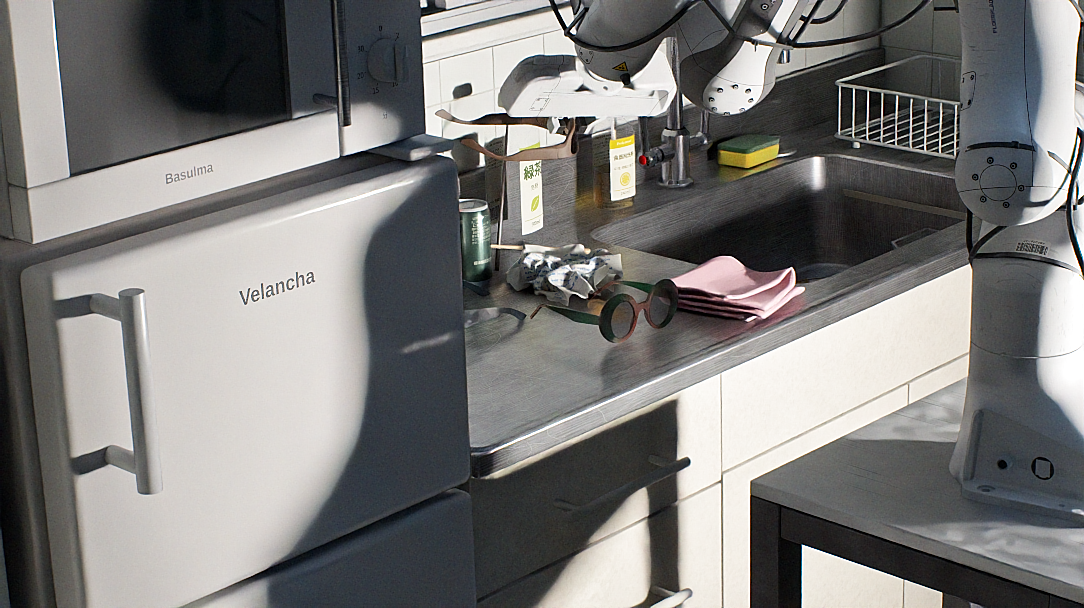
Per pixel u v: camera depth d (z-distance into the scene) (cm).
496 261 297.2
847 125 366.0
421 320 223.2
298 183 216.4
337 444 217.9
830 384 287.9
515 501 246.2
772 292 279.5
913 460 227.9
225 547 209.7
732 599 280.9
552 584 253.9
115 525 199.4
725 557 277.9
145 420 191.6
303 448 214.7
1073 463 213.4
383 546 225.6
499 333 273.9
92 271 192.3
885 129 365.4
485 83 309.2
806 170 348.8
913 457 228.7
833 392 288.8
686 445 267.4
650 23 239.3
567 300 283.7
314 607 220.0
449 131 305.8
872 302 288.2
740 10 231.5
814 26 363.1
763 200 342.0
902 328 298.0
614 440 257.0
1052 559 204.8
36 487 200.4
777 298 276.9
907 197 341.4
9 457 200.9
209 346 203.4
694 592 274.6
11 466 201.0
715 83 236.2
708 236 333.4
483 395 254.0
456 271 225.5
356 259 214.9
